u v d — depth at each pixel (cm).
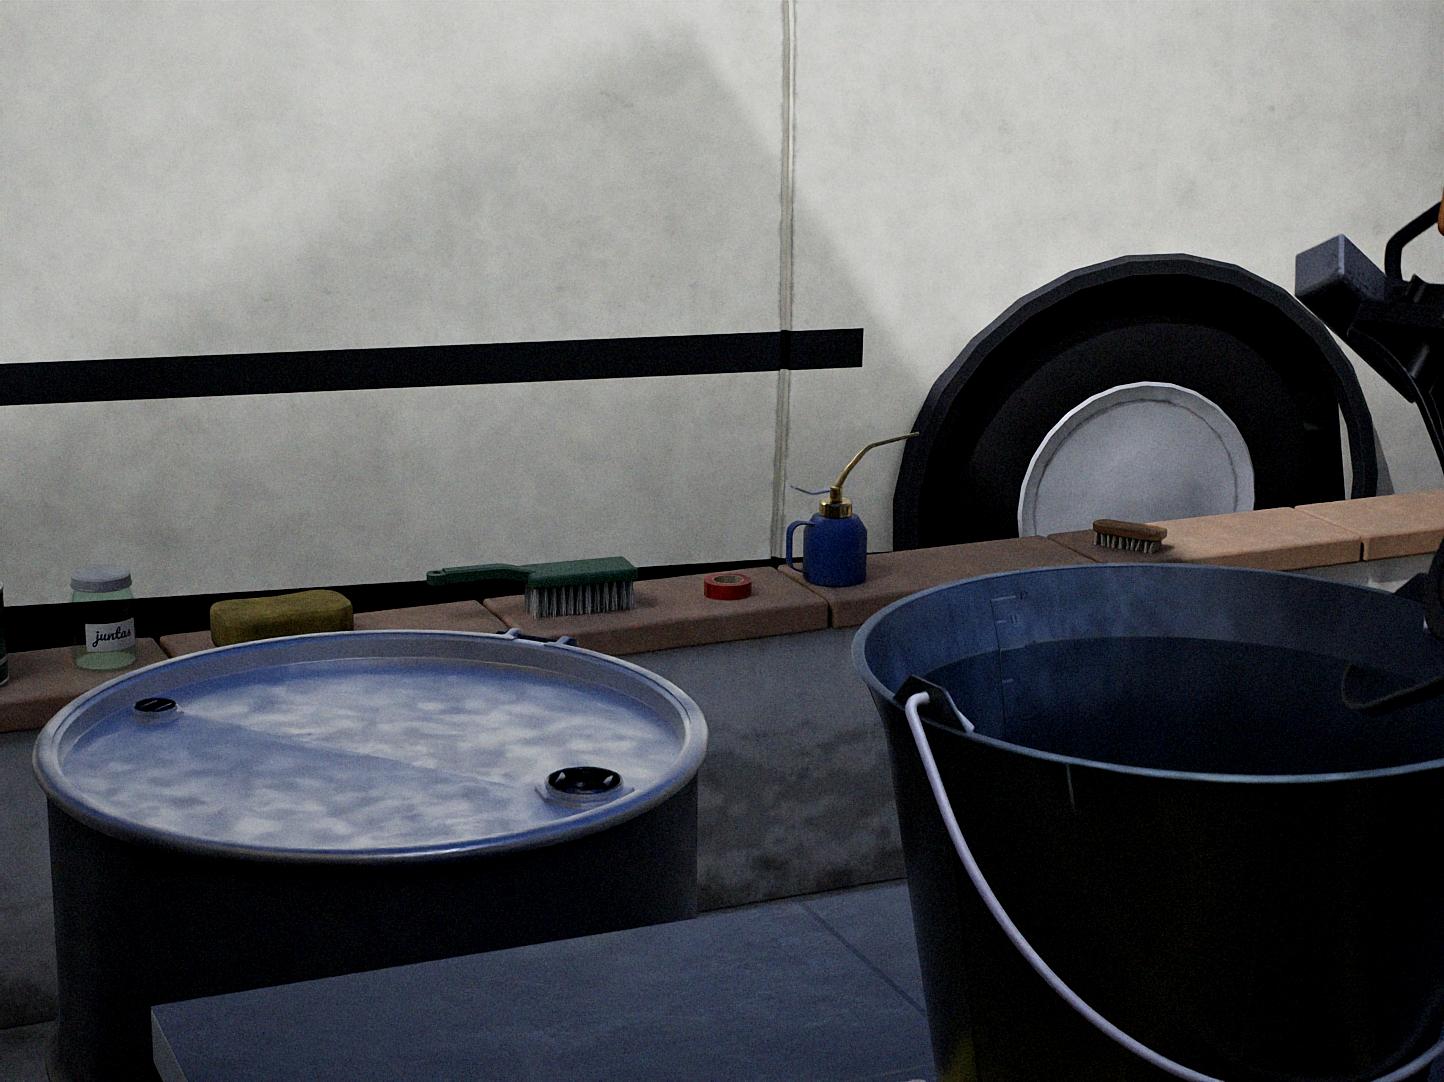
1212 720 141.5
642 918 182.7
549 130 383.6
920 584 346.6
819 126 393.3
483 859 171.7
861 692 346.2
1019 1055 122.3
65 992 186.5
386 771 189.1
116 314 375.0
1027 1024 121.2
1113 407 418.5
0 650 303.7
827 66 391.5
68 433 378.3
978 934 121.7
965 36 395.5
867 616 342.4
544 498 399.9
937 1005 127.6
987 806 118.1
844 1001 145.4
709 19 385.6
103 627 307.2
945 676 136.6
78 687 304.3
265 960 172.5
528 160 384.0
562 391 394.2
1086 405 416.0
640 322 393.9
